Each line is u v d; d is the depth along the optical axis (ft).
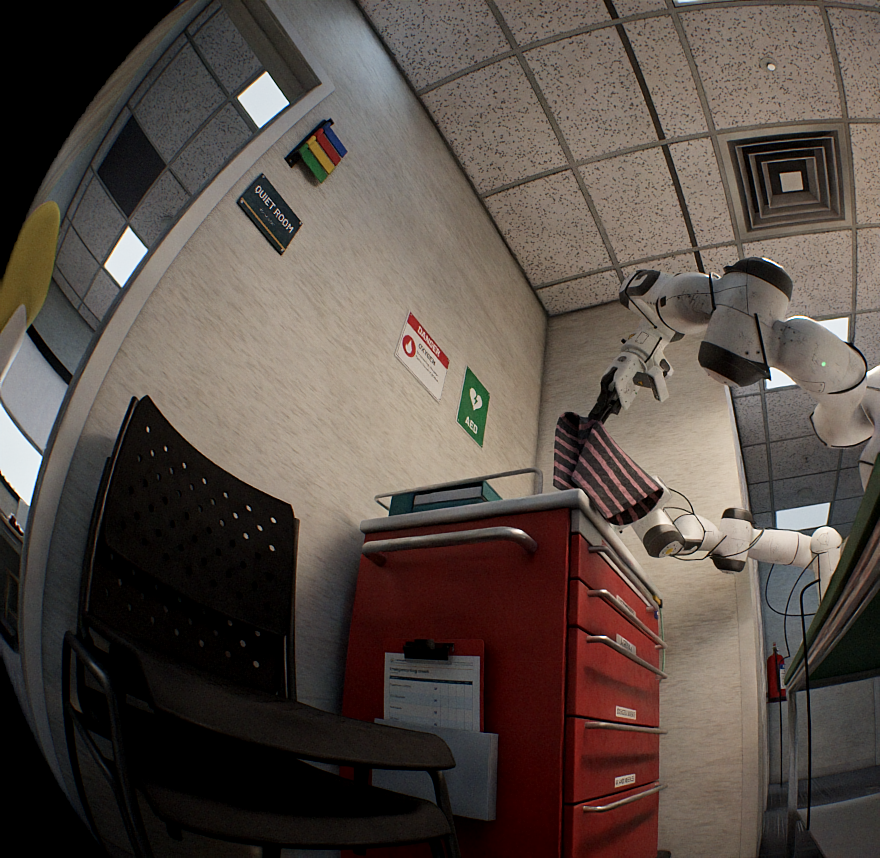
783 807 8.922
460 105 5.424
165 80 3.198
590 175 6.514
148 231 5.954
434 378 5.302
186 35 2.538
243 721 1.006
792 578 17.612
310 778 1.770
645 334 3.919
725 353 2.517
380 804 1.563
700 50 4.647
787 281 2.446
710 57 4.723
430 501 3.728
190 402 2.430
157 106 3.617
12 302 0.564
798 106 5.162
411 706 2.756
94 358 1.619
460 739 2.563
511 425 7.008
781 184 6.377
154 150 4.478
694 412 7.092
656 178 6.514
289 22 2.632
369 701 2.966
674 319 2.830
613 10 4.230
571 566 3.028
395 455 4.528
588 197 6.879
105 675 0.712
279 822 0.991
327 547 3.523
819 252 7.367
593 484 3.318
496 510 3.285
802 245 7.297
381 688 2.986
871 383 2.796
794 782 4.955
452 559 3.277
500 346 7.011
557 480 3.316
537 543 3.124
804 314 8.615
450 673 2.763
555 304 8.746
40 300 0.967
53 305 5.773
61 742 0.776
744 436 12.085
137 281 1.897
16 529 4.048
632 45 4.673
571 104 5.502
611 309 8.621
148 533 1.767
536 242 7.582
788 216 6.919
